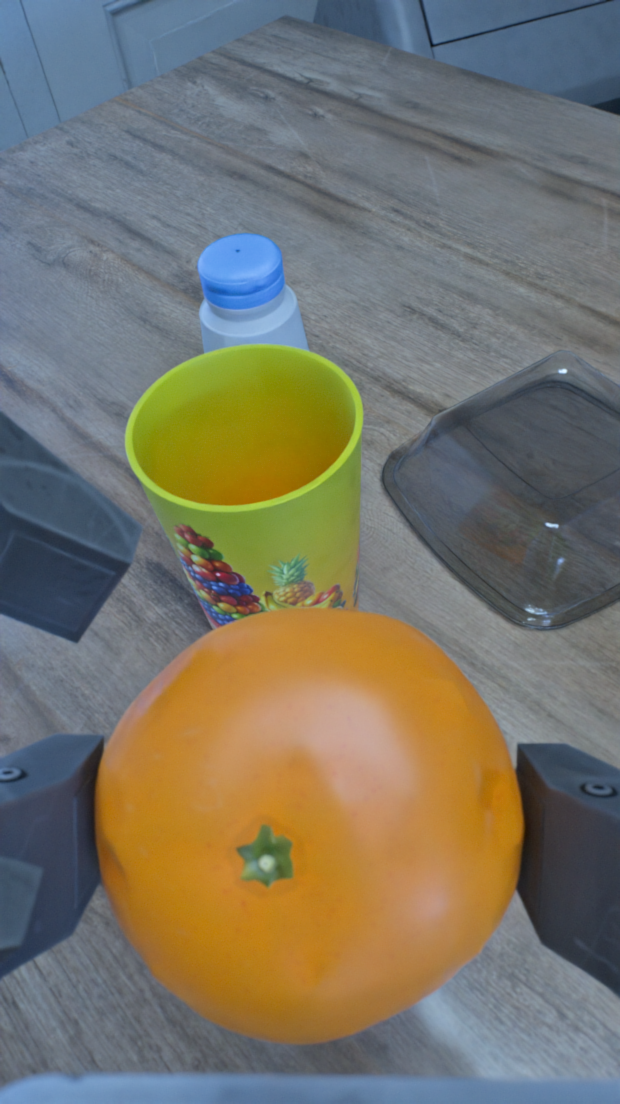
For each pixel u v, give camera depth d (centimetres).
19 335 52.8
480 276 51.9
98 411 47.5
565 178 57.9
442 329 49.0
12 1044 28.0
